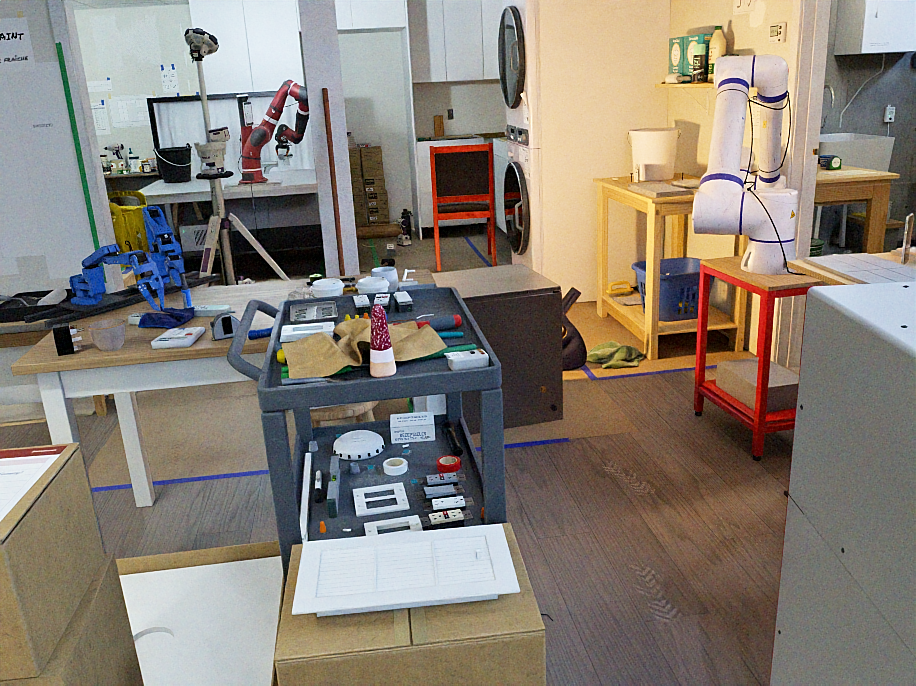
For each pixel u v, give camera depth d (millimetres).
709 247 4357
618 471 2874
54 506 1182
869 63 5878
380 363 1469
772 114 3135
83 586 1263
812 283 2714
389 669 1171
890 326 989
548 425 3281
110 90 7091
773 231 2804
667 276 3938
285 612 1248
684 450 3005
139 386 2099
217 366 2113
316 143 3630
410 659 1169
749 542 2401
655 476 2824
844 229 6073
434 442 2020
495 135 7695
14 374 1992
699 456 2952
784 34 3409
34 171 3528
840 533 1109
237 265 6636
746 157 3465
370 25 6660
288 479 1447
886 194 3728
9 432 3496
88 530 1303
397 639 1174
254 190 5762
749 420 2912
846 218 6156
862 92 5940
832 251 6033
